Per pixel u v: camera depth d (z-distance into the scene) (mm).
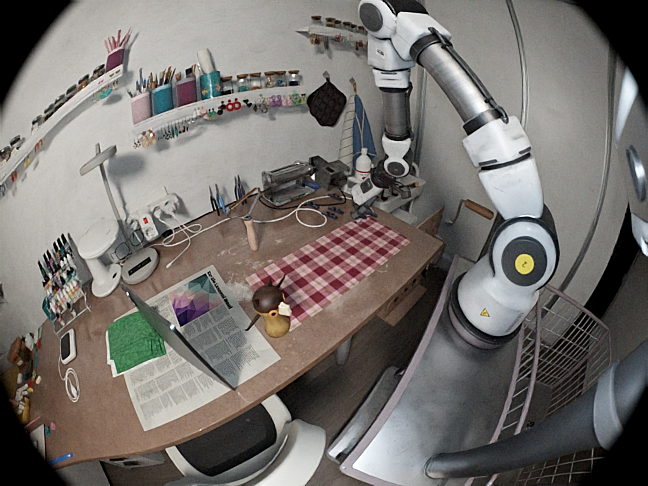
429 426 226
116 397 274
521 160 193
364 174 1139
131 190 619
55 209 335
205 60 522
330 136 1156
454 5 510
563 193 668
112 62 230
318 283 608
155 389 338
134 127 477
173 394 342
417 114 1221
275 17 583
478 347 314
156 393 331
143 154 594
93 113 332
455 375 284
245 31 563
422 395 268
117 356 350
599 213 427
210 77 555
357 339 1253
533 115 634
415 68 1010
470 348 317
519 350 289
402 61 302
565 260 759
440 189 1389
